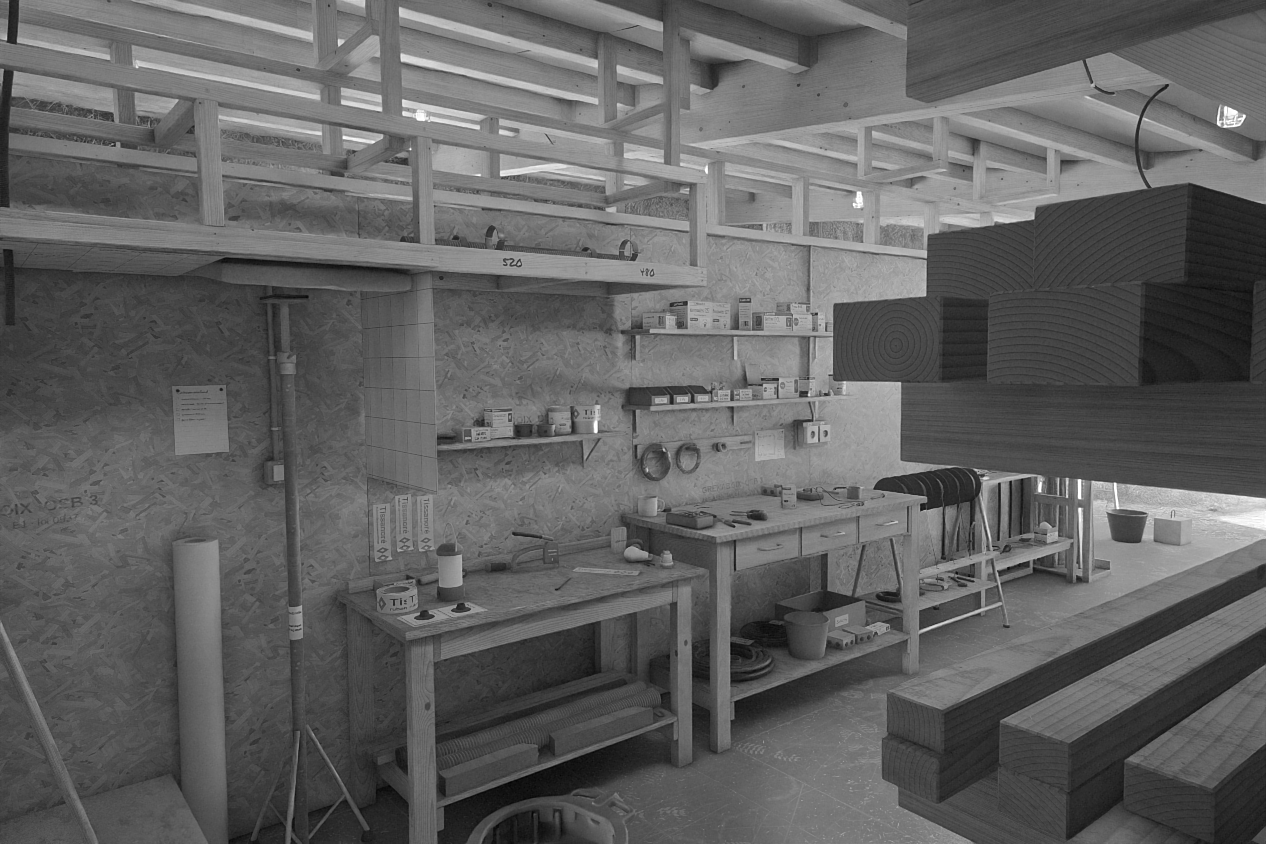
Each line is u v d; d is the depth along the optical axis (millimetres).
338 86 2872
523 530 3388
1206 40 656
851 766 3205
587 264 2795
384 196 2978
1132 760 445
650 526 3534
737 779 3112
